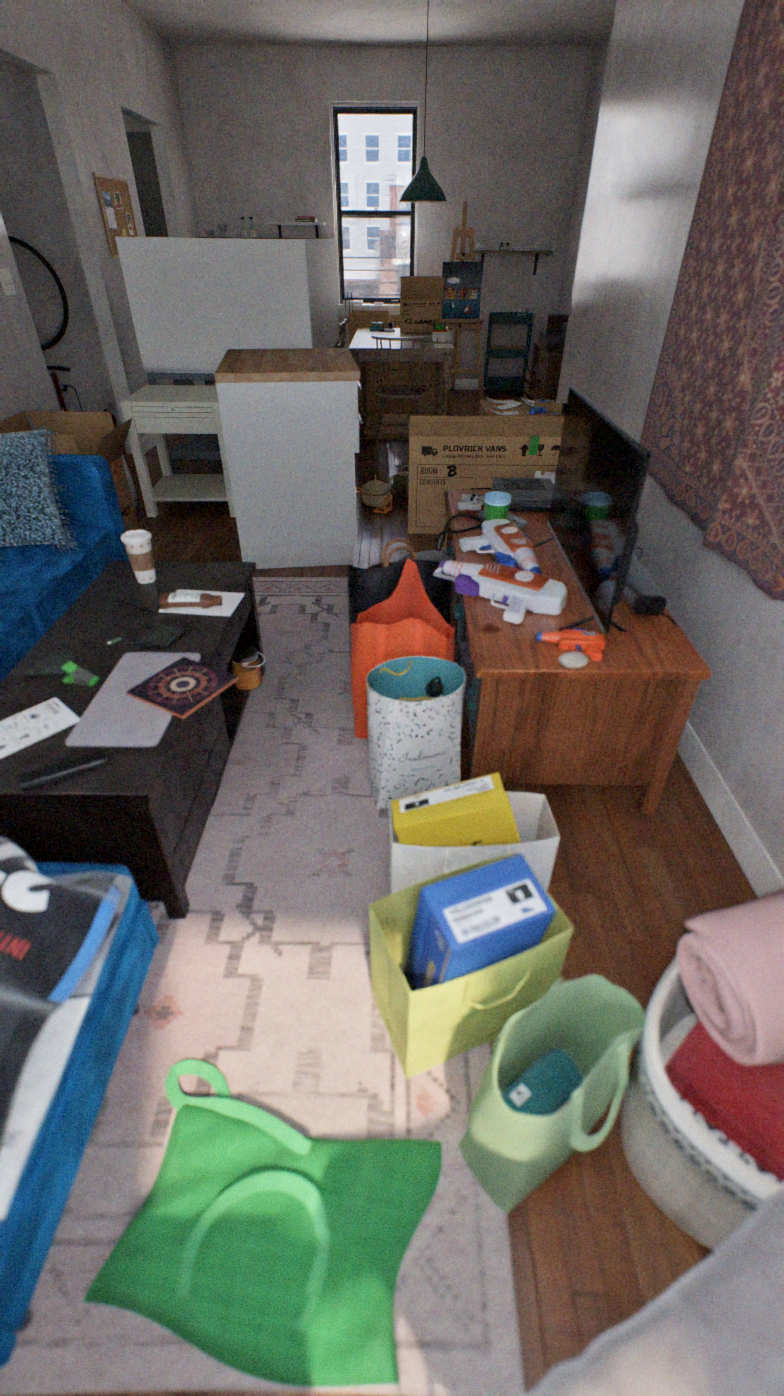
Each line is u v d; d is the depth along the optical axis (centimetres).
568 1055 122.7
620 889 171.0
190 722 164.8
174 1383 97.6
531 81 587.4
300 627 284.2
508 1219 113.9
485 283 677.2
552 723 174.3
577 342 353.0
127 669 171.1
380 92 592.6
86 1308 104.1
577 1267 108.8
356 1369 96.0
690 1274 69.5
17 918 103.9
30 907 104.7
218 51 578.8
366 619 212.5
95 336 486.6
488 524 226.6
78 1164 104.2
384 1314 101.5
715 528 185.4
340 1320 100.2
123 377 480.3
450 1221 113.0
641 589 184.2
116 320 464.4
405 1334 101.7
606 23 516.2
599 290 315.5
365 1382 97.0
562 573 208.4
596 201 323.3
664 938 159.2
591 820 191.2
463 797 145.5
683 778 206.4
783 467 161.2
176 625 191.5
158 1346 100.7
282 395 288.8
